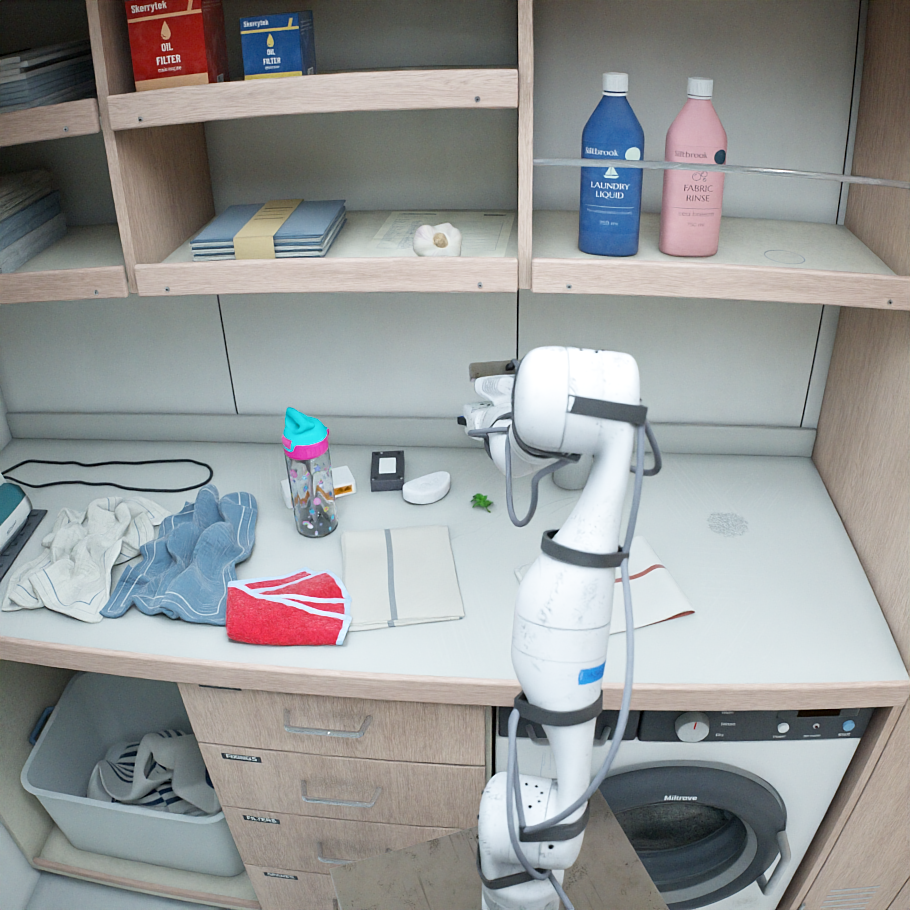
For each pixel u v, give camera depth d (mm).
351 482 1478
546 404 691
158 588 1219
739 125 1248
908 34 981
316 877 1485
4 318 1565
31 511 1457
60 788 1752
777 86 1205
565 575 722
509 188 1349
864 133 1186
